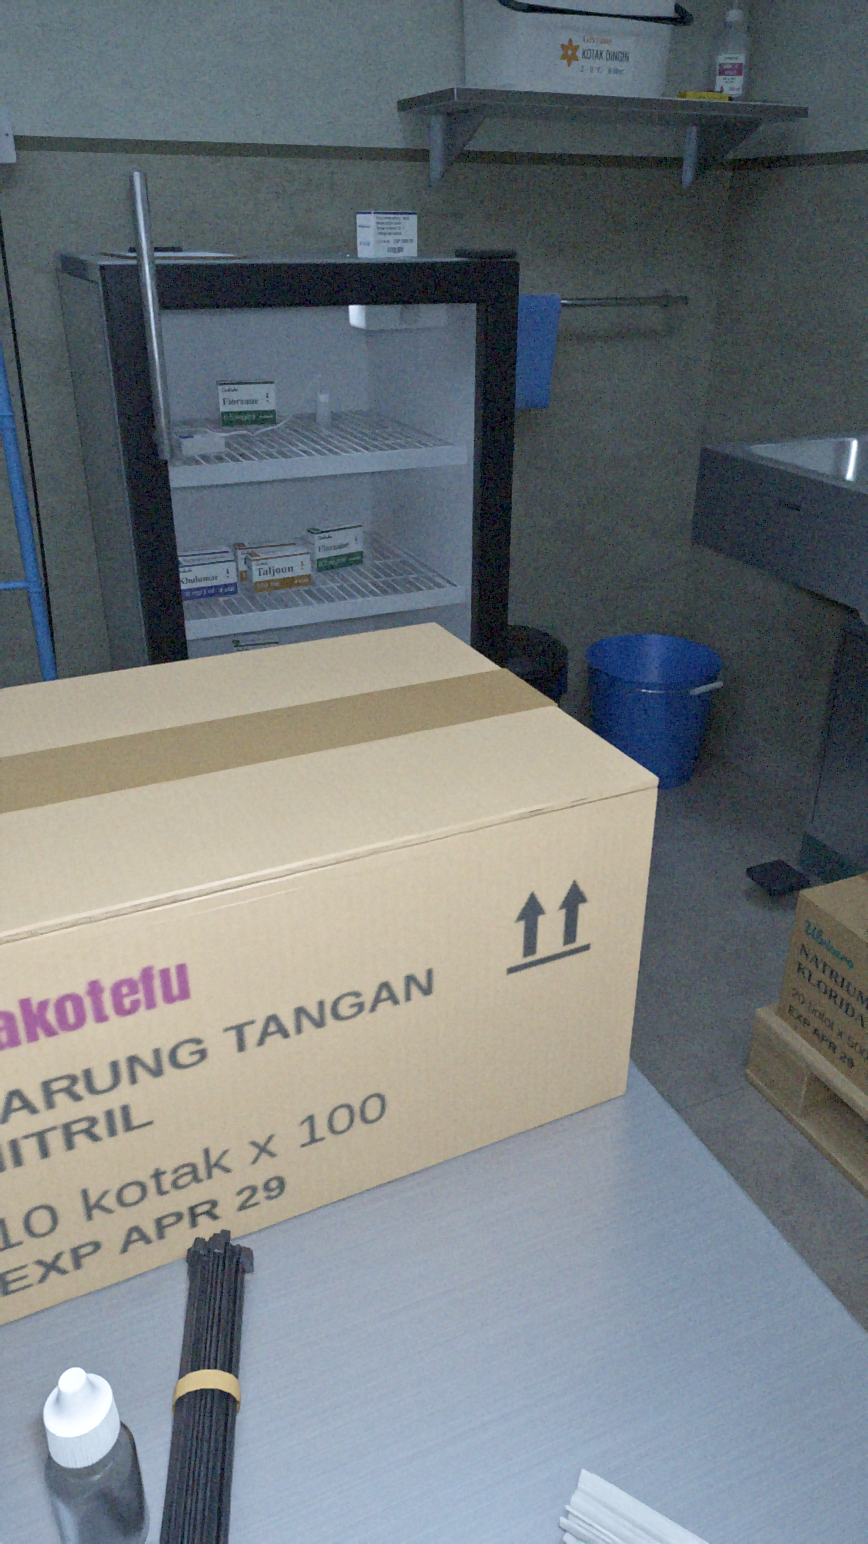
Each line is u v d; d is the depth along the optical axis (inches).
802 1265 16.08
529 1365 14.65
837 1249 56.07
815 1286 15.77
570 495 98.81
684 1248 16.34
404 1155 17.32
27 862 14.11
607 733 100.19
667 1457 13.57
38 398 77.82
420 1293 15.62
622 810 16.32
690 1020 72.09
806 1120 63.16
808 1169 60.80
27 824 14.99
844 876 84.97
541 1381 14.45
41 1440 13.71
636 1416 14.04
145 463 59.62
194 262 58.78
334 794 15.83
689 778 102.75
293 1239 16.44
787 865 83.74
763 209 89.42
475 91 71.56
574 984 17.43
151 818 15.16
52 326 76.29
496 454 67.92
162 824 15.01
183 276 56.54
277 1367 14.60
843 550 65.03
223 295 57.71
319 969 15.01
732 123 84.74
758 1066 65.81
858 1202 58.77
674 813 97.33
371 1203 17.05
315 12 74.90
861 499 63.02
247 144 76.53
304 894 14.38
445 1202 17.08
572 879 16.45
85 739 17.45
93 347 63.68
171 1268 15.97
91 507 79.76
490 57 74.69
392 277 60.88
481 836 15.31
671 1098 65.66
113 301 55.70
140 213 52.47
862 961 56.97
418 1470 13.41
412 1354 14.78
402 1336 15.02
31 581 75.37
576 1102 18.69
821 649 92.36
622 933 17.44
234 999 14.58
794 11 82.76
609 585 104.65
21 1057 13.50
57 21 69.31
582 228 88.92
